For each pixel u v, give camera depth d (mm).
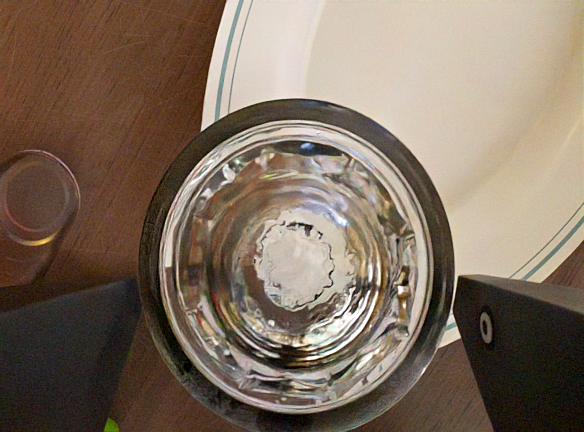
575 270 254
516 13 241
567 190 226
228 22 229
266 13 231
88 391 91
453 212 250
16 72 269
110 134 268
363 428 272
